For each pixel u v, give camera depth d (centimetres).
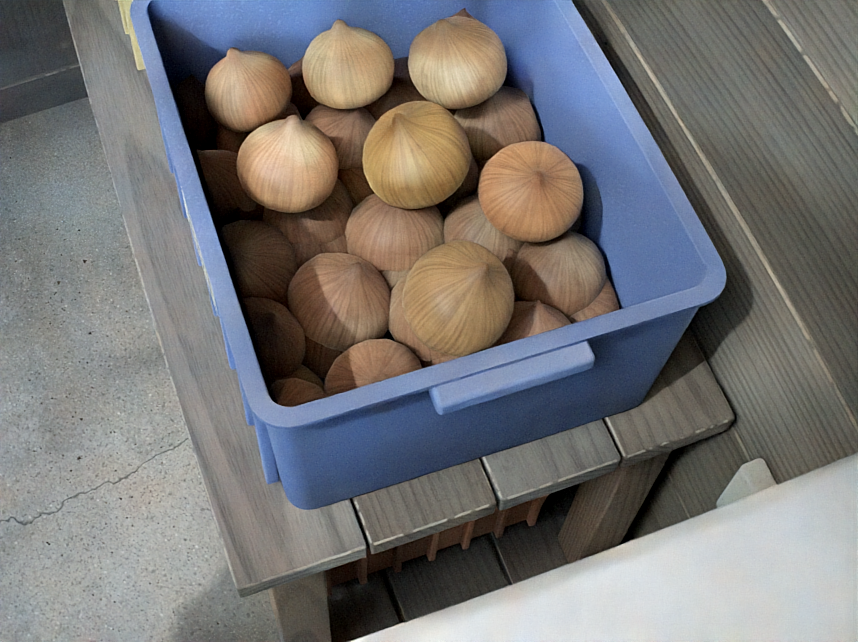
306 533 90.0
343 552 89.3
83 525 138.8
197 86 98.0
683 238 80.7
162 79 86.2
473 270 80.7
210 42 96.4
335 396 74.1
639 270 89.1
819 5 67.3
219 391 95.5
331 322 89.1
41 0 150.7
